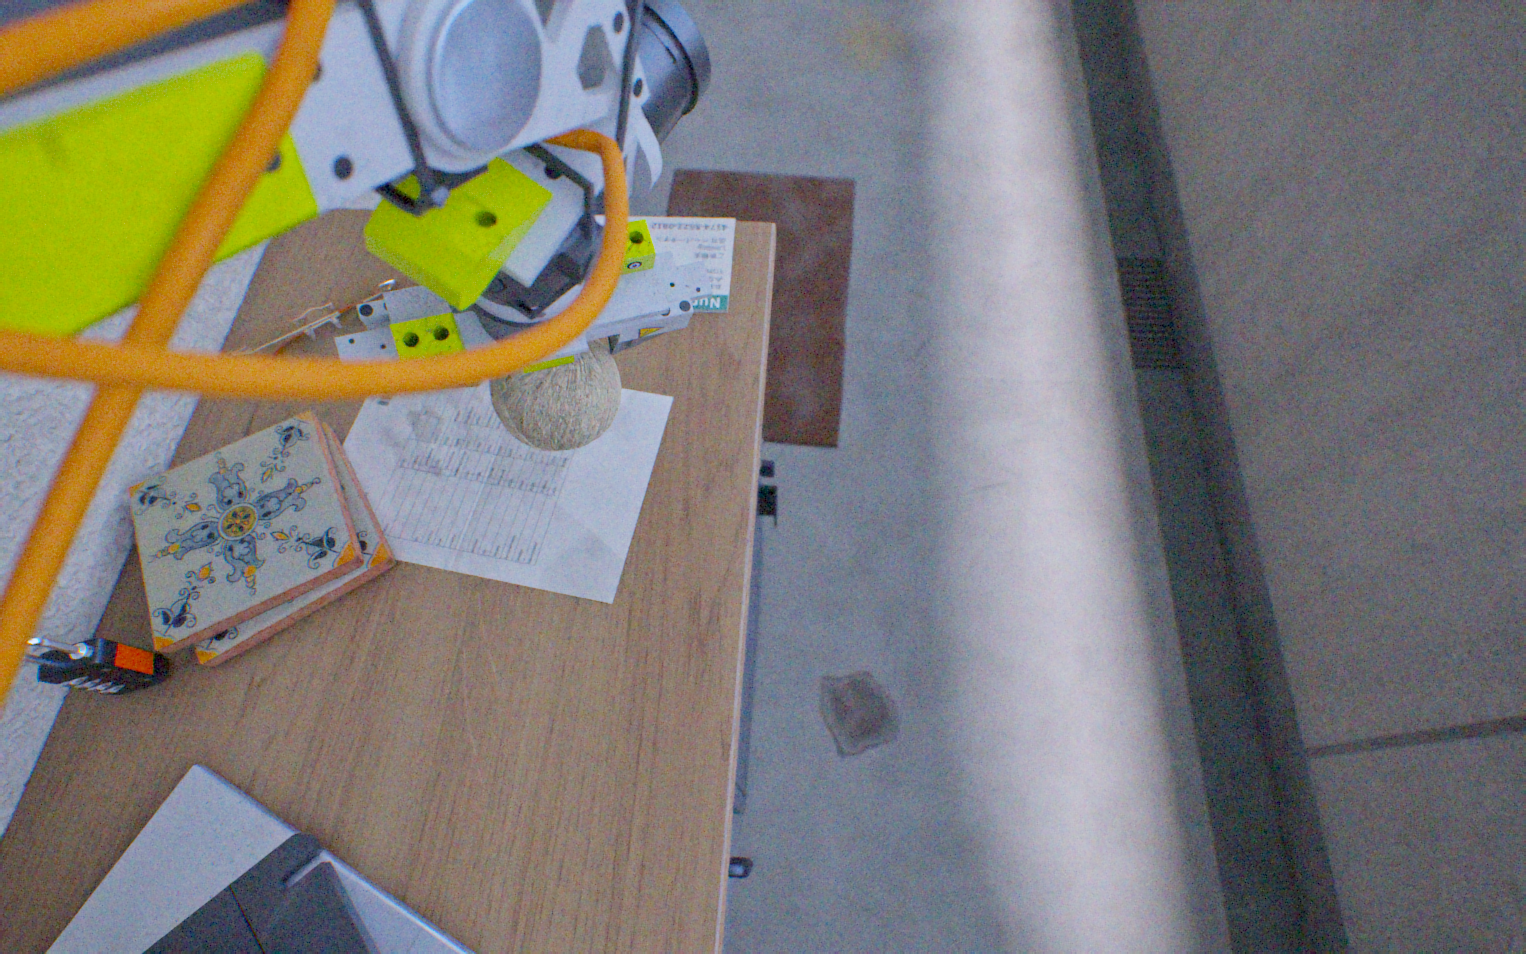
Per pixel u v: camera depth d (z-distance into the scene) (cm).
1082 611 134.7
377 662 49.0
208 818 44.2
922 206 176.8
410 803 45.3
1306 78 122.7
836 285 166.6
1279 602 122.1
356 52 17.7
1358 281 108.8
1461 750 88.4
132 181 14.5
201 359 12.4
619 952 41.6
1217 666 130.2
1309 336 118.6
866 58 199.5
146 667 47.0
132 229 14.9
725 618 49.5
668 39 29.2
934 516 143.4
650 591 50.4
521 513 53.1
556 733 46.7
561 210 26.9
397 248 24.0
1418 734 94.3
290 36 15.4
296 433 52.9
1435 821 91.3
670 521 52.5
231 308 61.4
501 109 21.1
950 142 185.3
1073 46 198.8
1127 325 161.0
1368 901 100.7
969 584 137.5
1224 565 137.8
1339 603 109.0
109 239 14.6
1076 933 113.8
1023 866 117.9
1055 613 134.7
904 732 126.9
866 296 166.1
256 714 47.8
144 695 48.5
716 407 56.3
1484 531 87.0
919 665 131.6
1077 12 205.1
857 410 153.8
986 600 136.1
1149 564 138.0
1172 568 137.9
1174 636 132.3
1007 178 179.6
